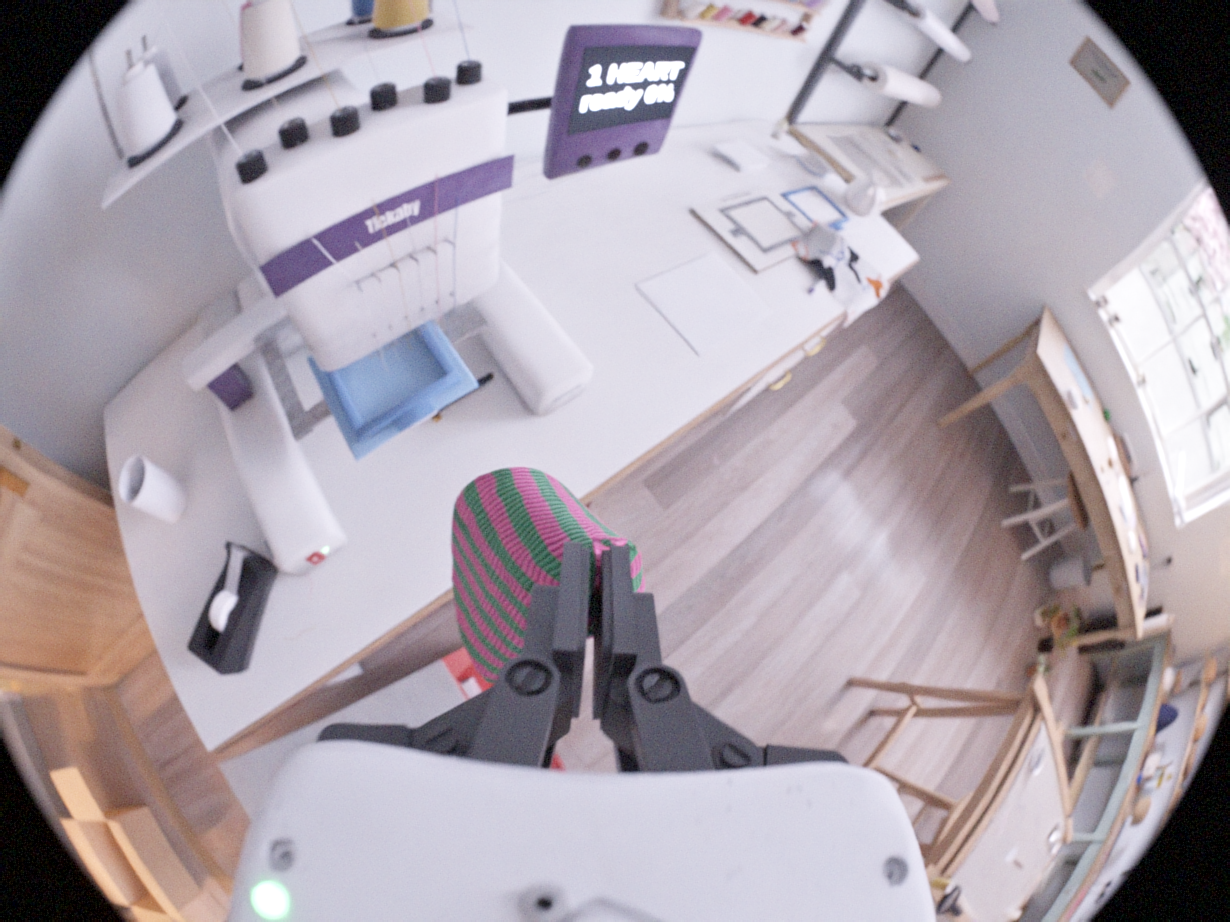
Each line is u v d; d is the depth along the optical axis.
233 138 0.213
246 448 0.461
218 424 0.527
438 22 0.272
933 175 1.444
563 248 0.754
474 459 0.598
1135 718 1.053
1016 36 0.645
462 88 0.228
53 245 0.187
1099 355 1.306
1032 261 1.452
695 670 1.310
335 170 0.201
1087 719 1.570
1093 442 1.184
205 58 0.214
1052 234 1.255
